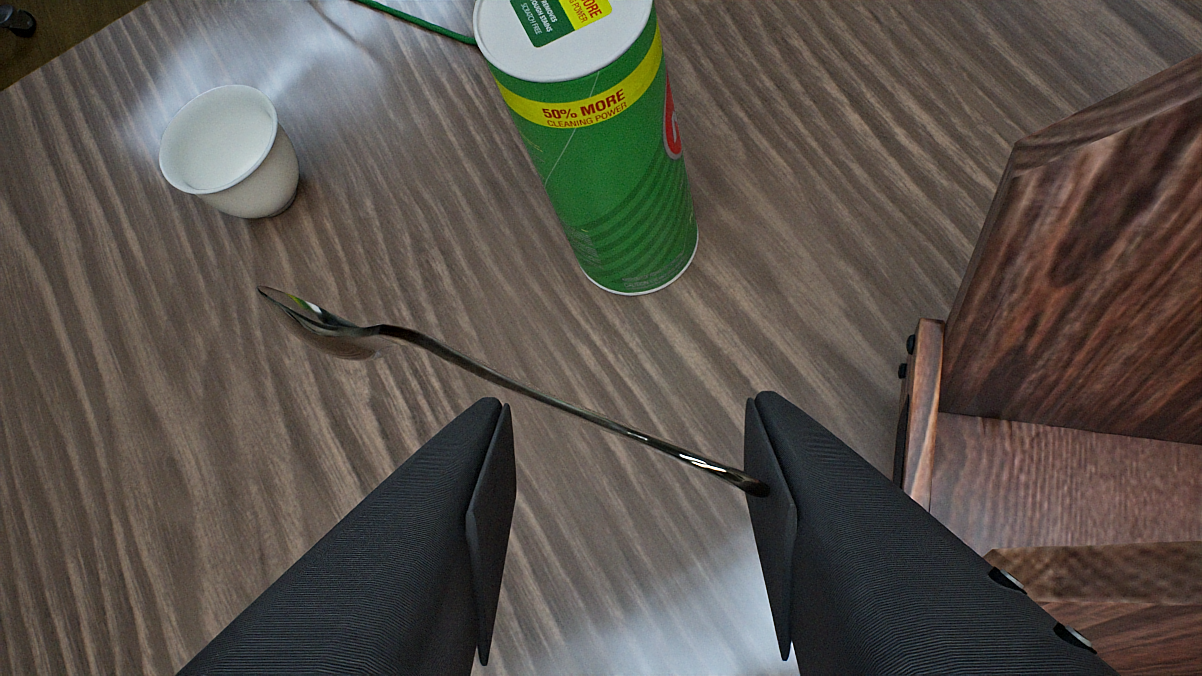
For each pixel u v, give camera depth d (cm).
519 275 49.7
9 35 183.4
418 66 56.7
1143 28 48.4
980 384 37.6
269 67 59.1
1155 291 27.9
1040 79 48.4
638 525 43.3
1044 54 48.9
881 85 50.1
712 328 46.5
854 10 52.3
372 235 52.5
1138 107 21.2
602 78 32.3
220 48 60.6
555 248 49.9
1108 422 38.5
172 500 48.4
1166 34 48.0
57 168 59.3
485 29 33.5
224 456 48.9
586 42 32.4
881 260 46.2
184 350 51.9
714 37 53.4
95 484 49.7
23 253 57.0
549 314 48.5
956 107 48.7
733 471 10.4
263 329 51.5
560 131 34.8
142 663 45.3
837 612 8.5
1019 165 24.0
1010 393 37.8
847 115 49.7
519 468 45.5
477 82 55.4
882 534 9.1
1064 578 18.9
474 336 48.8
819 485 10.3
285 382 49.9
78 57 62.9
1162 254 25.9
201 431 49.7
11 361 54.0
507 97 34.6
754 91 51.4
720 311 46.7
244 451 48.7
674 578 42.1
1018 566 19.9
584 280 48.9
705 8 54.3
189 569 46.7
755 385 44.9
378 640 7.8
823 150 49.2
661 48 34.9
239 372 50.7
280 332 51.2
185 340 52.2
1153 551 17.4
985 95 48.6
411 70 56.7
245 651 7.5
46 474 50.5
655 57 34.1
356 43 58.5
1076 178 23.5
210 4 62.4
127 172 58.0
